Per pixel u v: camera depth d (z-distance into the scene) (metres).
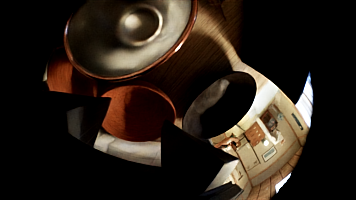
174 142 0.074
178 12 0.068
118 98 0.142
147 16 0.088
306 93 0.473
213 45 0.135
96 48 0.062
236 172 2.092
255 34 0.096
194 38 0.123
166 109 0.157
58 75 0.061
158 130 0.171
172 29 0.089
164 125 0.100
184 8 0.054
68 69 0.078
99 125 0.060
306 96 0.480
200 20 0.105
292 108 1.225
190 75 0.163
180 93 0.183
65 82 0.082
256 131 2.654
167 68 0.146
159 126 0.172
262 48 0.095
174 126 0.085
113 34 0.085
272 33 0.061
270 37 0.069
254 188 1.543
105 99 0.063
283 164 1.189
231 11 0.093
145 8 0.079
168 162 0.069
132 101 0.160
